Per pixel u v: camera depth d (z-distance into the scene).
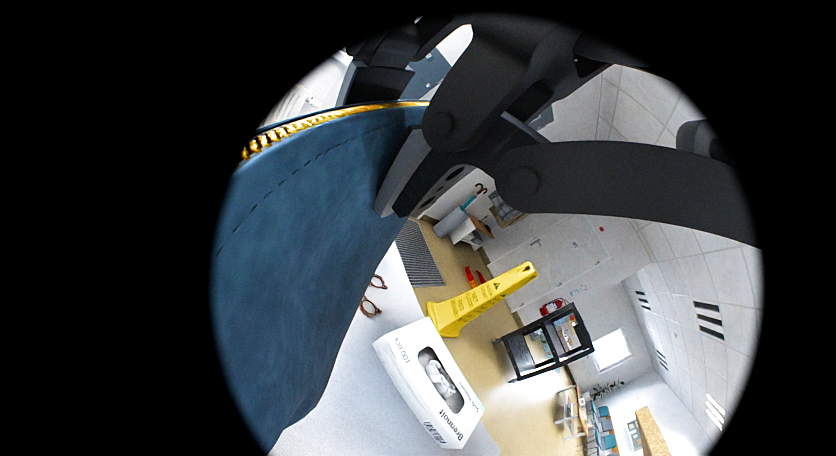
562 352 2.111
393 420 0.220
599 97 1.089
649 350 4.014
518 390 2.098
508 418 1.617
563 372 4.693
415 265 1.670
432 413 0.239
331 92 0.411
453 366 0.338
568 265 2.928
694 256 1.220
